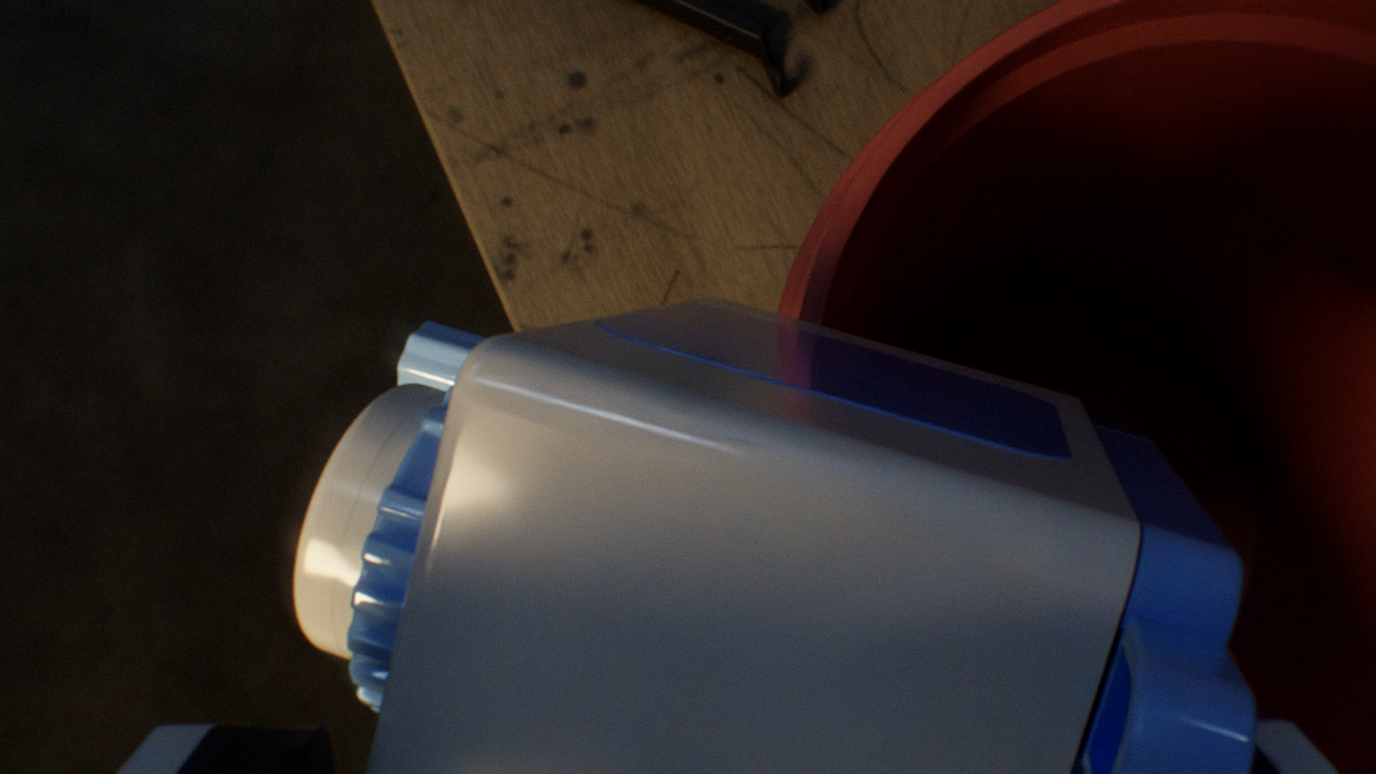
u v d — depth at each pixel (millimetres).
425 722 115
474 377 111
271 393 1351
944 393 152
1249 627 391
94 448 1345
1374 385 331
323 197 1387
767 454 106
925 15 448
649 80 446
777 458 106
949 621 103
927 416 130
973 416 139
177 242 1382
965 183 286
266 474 1336
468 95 447
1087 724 120
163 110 1409
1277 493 396
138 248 1382
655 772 110
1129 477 127
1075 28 238
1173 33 248
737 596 107
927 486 104
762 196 438
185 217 1387
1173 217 340
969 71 231
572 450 109
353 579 130
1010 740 103
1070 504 105
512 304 433
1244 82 265
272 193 1389
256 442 1342
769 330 170
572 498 109
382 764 116
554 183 440
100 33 1427
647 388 110
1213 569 100
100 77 1418
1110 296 410
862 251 242
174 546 1325
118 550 1326
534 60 448
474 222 439
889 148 229
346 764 1283
